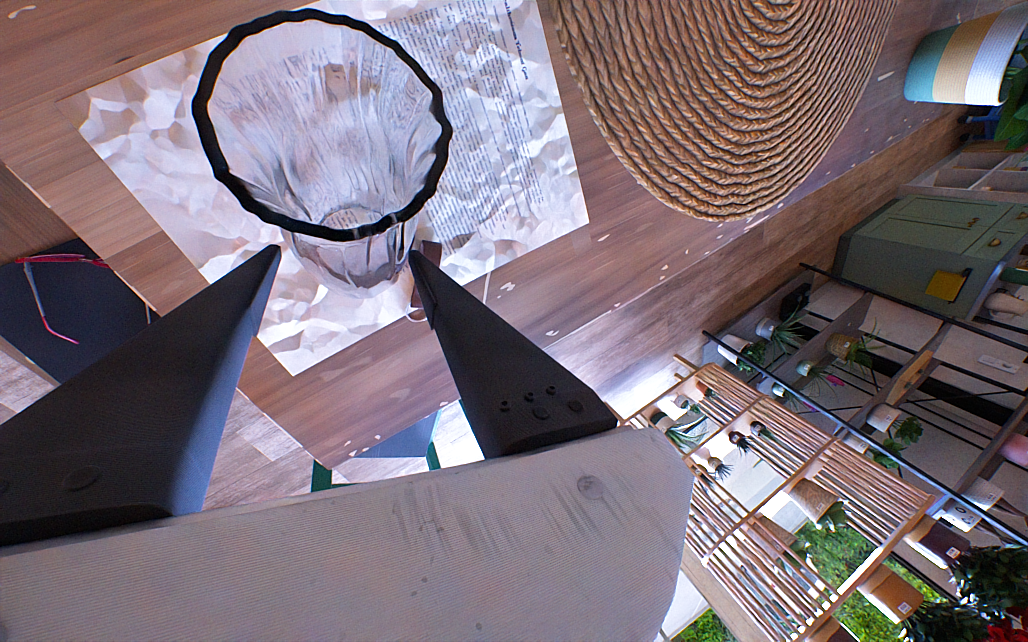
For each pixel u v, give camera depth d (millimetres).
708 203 502
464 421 1504
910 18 527
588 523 58
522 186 379
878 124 625
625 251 483
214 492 1147
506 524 55
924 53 559
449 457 1566
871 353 1901
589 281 480
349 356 383
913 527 985
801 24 425
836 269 2392
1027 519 971
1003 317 1628
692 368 1830
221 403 72
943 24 577
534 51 318
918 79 580
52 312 411
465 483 60
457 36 286
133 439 51
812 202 1921
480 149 342
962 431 1545
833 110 534
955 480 1415
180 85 224
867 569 896
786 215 1858
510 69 318
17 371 752
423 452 1068
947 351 1714
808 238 2078
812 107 508
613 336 1659
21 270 379
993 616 781
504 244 402
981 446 1464
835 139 572
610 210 442
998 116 2156
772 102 467
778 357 2365
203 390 66
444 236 369
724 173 489
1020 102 445
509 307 445
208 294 96
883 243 2011
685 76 389
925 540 952
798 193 604
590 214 433
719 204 513
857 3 450
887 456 1232
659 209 476
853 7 450
